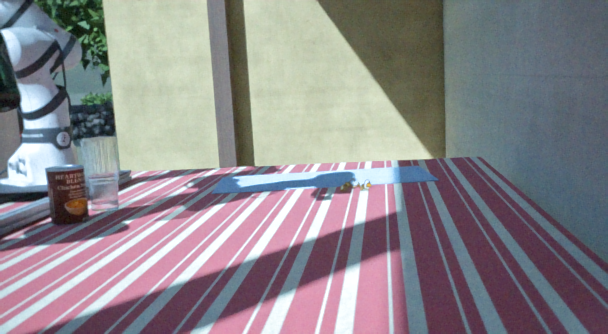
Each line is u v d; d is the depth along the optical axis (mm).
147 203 1696
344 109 5197
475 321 787
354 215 1412
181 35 5248
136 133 5412
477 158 2187
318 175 1995
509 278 938
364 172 2003
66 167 1509
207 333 796
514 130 2061
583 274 939
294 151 5292
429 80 5093
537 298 853
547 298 851
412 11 5028
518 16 1939
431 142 5164
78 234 1380
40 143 1843
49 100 1833
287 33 5155
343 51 5130
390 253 1100
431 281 943
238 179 2004
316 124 5240
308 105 5223
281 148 5300
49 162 1848
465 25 3413
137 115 5388
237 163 5220
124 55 5323
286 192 1743
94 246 1267
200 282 1000
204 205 1624
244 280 997
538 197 1735
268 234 1283
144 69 5323
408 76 5105
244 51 5213
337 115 5211
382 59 5107
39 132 1835
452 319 797
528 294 869
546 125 1614
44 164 1845
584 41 1271
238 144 5274
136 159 5446
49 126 1841
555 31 1497
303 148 5281
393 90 5134
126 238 1318
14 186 1848
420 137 5167
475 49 3012
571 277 929
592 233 1257
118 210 1622
